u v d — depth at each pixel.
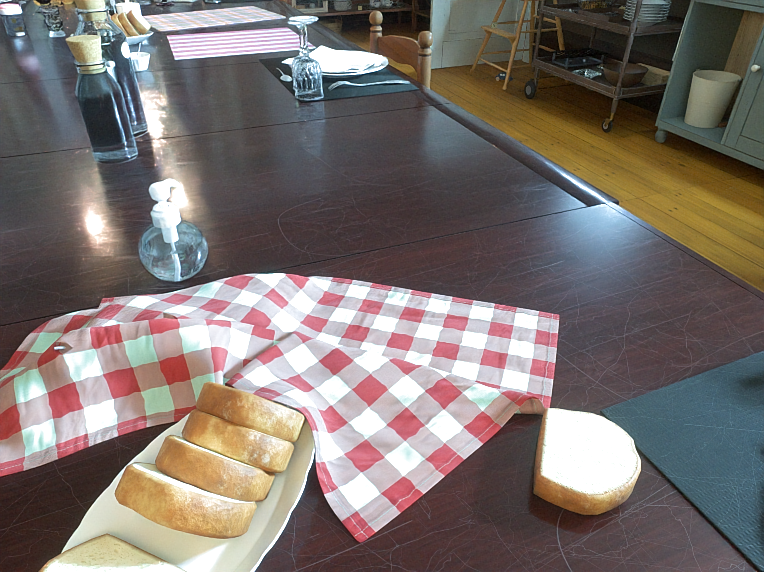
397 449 0.483
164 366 0.521
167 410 0.519
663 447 0.484
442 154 1.041
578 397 0.535
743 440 0.490
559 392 0.540
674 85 3.061
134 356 0.518
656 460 0.472
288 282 0.643
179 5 2.450
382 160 1.017
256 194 0.901
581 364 0.573
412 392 0.526
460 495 0.447
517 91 4.057
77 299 0.665
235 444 0.406
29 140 1.097
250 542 0.406
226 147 1.070
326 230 0.803
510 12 4.557
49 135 1.120
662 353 0.587
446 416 0.509
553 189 0.916
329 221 0.826
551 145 3.176
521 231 0.801
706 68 3.081
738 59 3.045
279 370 0.538
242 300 0.597
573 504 0.427
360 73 1.421
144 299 0.596
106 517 0.411
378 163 1.006
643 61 3.649
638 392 0.541
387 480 0.457
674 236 2.323
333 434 0.494
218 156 1.032
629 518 0.431
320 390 0.530
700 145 3.169
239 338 0.559
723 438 0.492
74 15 2.233
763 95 2.602
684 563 0.403
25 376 0.503
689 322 0.629
